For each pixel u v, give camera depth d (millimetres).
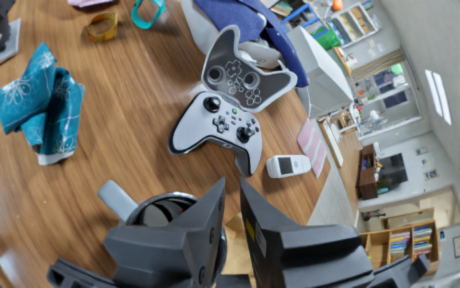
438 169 2135
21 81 76
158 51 276
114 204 126
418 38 1707
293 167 392
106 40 209
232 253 227
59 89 129
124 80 226
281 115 473
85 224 152
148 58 260
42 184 126
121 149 206
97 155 183
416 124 3344
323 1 3357
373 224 3356
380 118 2359
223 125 262
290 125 490
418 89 2946
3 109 67
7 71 88
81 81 180
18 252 74
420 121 3230
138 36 254
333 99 1303
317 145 561
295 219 398
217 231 95
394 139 3952
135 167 213
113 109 208
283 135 452
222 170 303
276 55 421
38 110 106
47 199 126
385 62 3234
